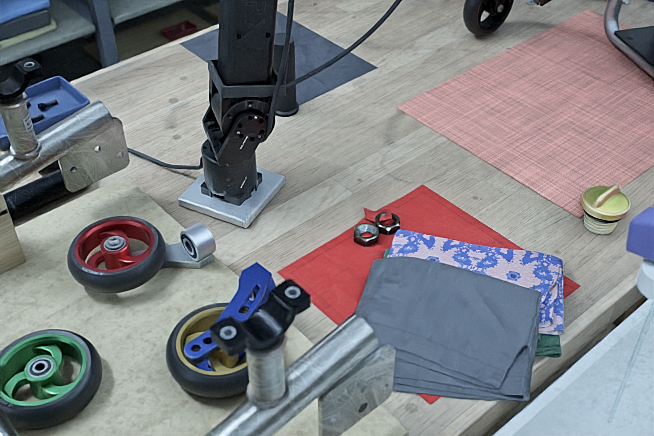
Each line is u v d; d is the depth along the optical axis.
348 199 0.954
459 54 1.205
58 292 0.817
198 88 1.137
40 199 0.926
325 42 1.232
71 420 0.703
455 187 0.970
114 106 1.103
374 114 1.087
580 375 0.760
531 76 1.156
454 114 1.084
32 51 2.183
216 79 0.847
